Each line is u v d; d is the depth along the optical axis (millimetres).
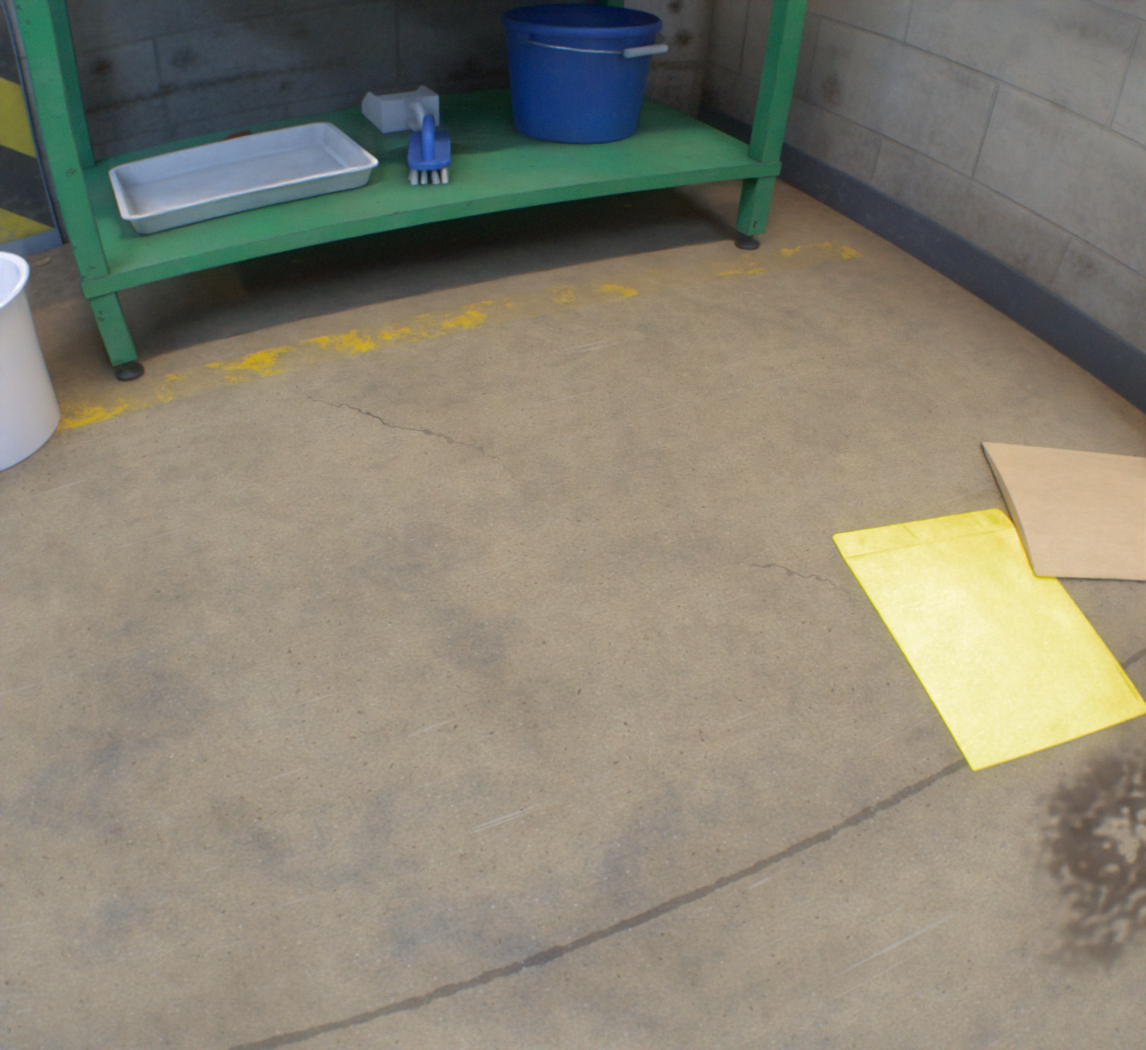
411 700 840
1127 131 1057
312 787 763
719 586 966
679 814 765
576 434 1142
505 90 1655
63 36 1128
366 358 1247
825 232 1635
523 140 1424
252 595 922
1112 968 633
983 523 1056
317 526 1002
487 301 1373
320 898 683
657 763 803
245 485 1045
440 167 1242
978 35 1196
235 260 1129
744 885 714
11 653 838
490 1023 610
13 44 1139
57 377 1196
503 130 1461
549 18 1395
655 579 969
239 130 1470
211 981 611
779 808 772
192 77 1384
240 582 934
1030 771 802
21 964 588
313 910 674
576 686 863
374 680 854
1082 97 1094
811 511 1060
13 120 1256
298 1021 595
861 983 643
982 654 906
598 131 1402
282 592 928
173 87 1381
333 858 713
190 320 1312
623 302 1389
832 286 1473
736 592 961
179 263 1091
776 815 766
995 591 972
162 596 913
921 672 889
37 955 598
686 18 1727
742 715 846
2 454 1023
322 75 1508
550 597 944
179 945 632
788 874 723
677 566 985
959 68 1273
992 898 700
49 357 1234
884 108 1472
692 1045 601
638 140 1448
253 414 1145
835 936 677
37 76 787
